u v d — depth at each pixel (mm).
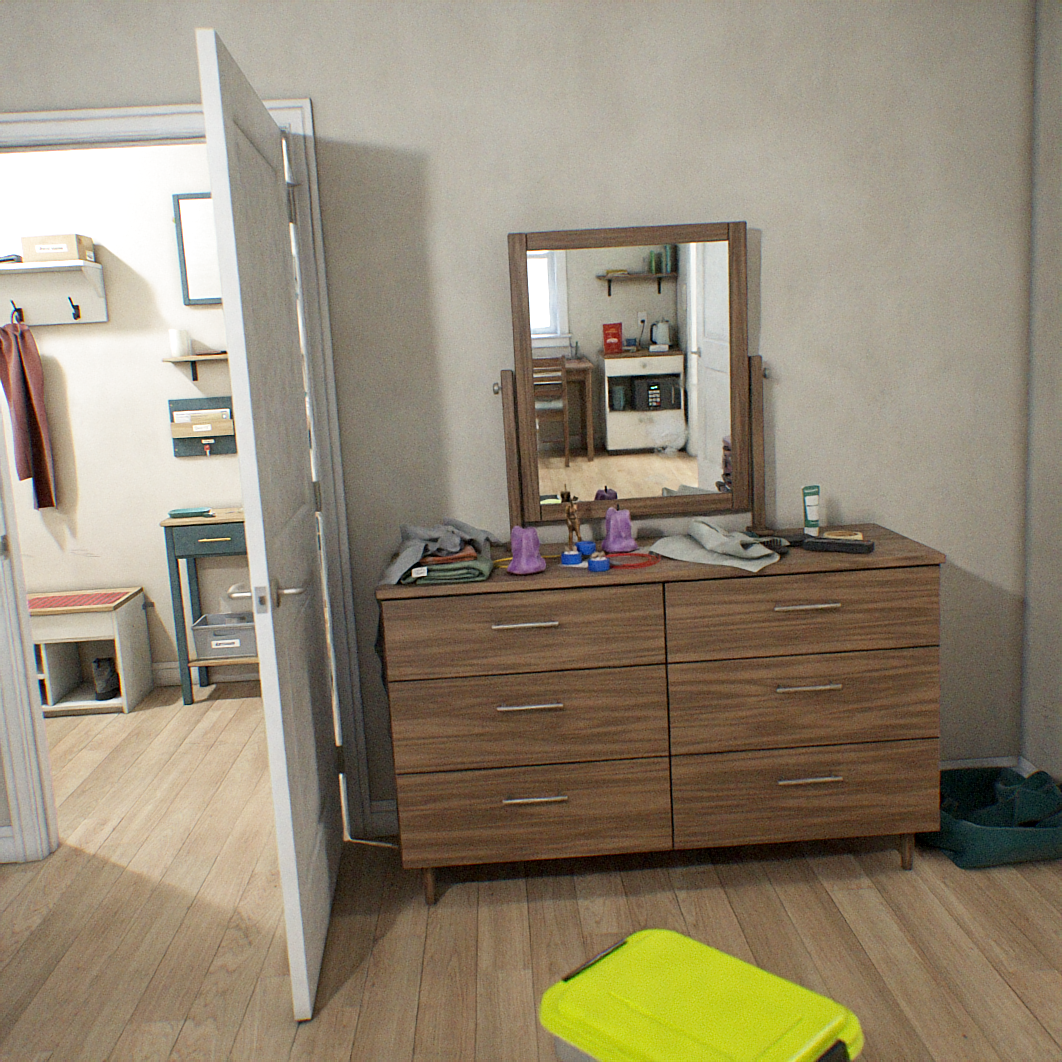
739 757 2665
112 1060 2202
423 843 2667
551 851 2684
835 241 2960
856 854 2897
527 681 2611
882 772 2687
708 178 2919
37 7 2781
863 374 3022
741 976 1459
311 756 2593
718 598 2598
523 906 2724
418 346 2959
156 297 4566
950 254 2979
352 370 2962
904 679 2650
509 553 2920
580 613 2589
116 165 4475
